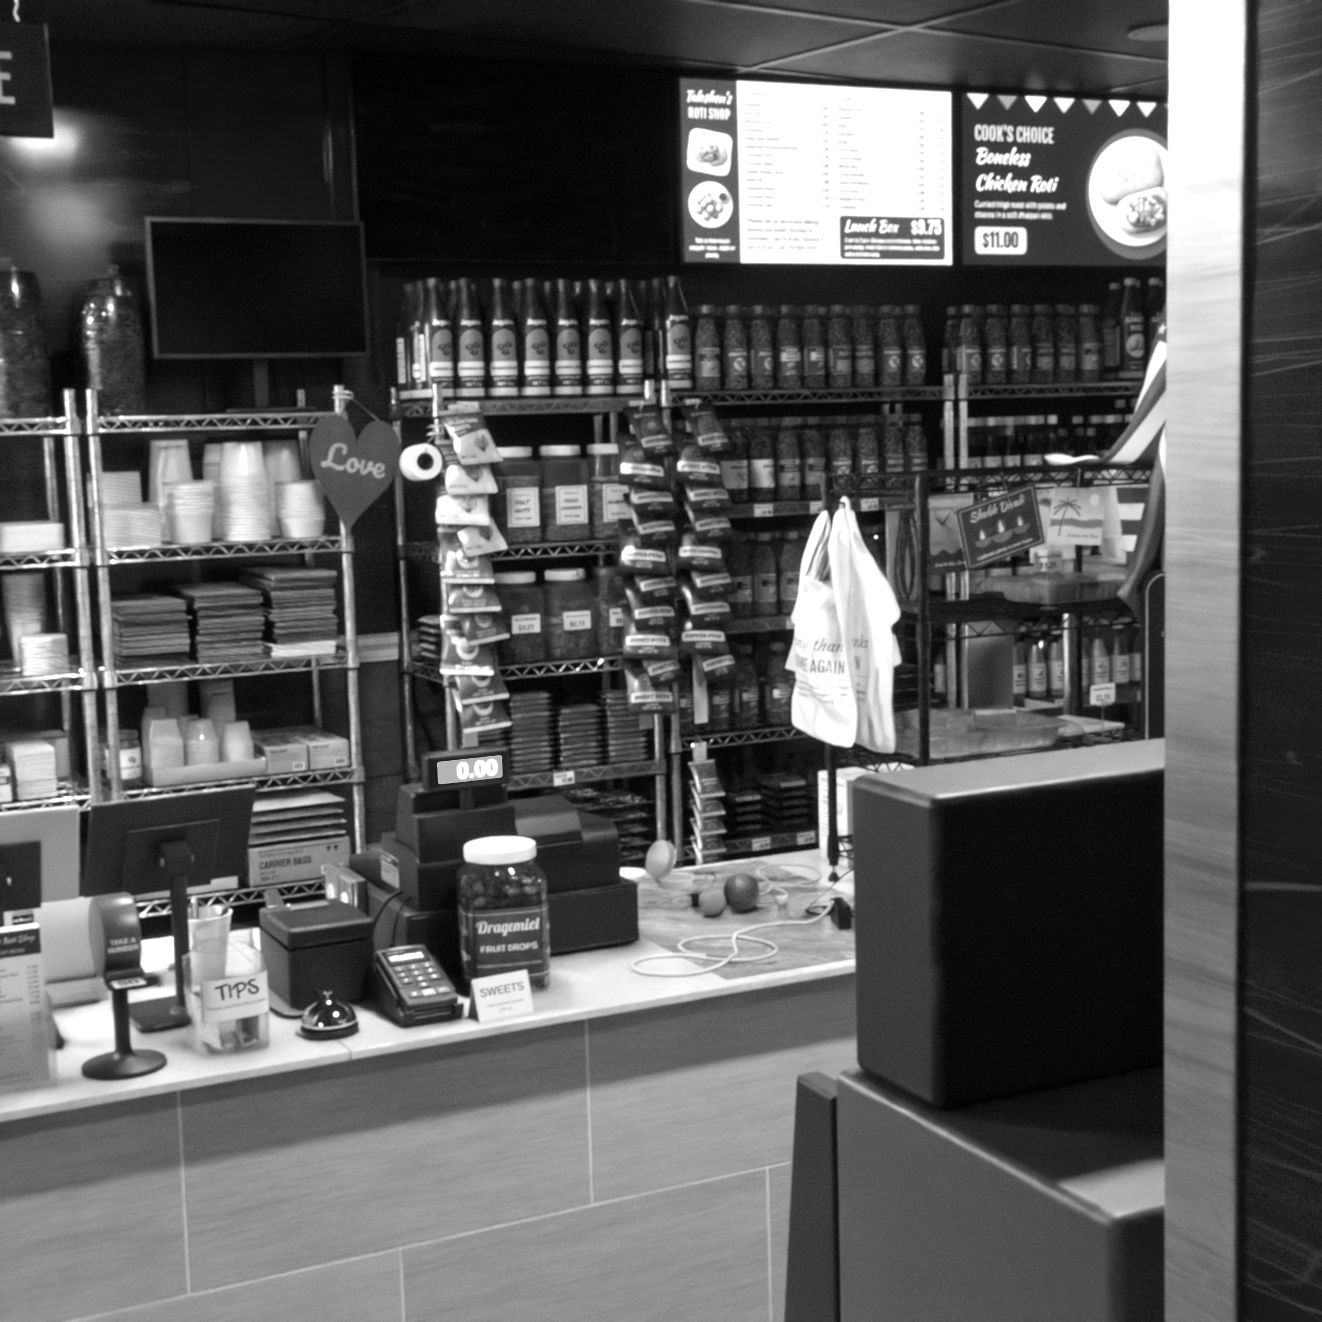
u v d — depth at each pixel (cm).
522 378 491.2
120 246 475.1
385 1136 289.4
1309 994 83.5
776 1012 317.3
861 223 555.0
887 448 540.0
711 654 506.3
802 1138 135.7
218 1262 280.0
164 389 483.0
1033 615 347.8
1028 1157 114.7
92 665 446.5
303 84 489.9
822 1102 132.8
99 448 442.5
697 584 502.1
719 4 442.7
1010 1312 114.9
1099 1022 126.9
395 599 514.5
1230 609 85.2
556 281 495.2
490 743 493.6
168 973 321.8
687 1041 310.5
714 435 501.0
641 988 305.0
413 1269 293.5
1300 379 81.1
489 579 474.5
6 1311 267.6
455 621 480.6
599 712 514.3
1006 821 122.1
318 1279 287.0
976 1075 123.0
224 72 481.1
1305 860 83.0
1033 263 582.2
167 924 496.5
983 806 121.2
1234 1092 87.6
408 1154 291.3
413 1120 291.1
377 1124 288.6
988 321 552.2
